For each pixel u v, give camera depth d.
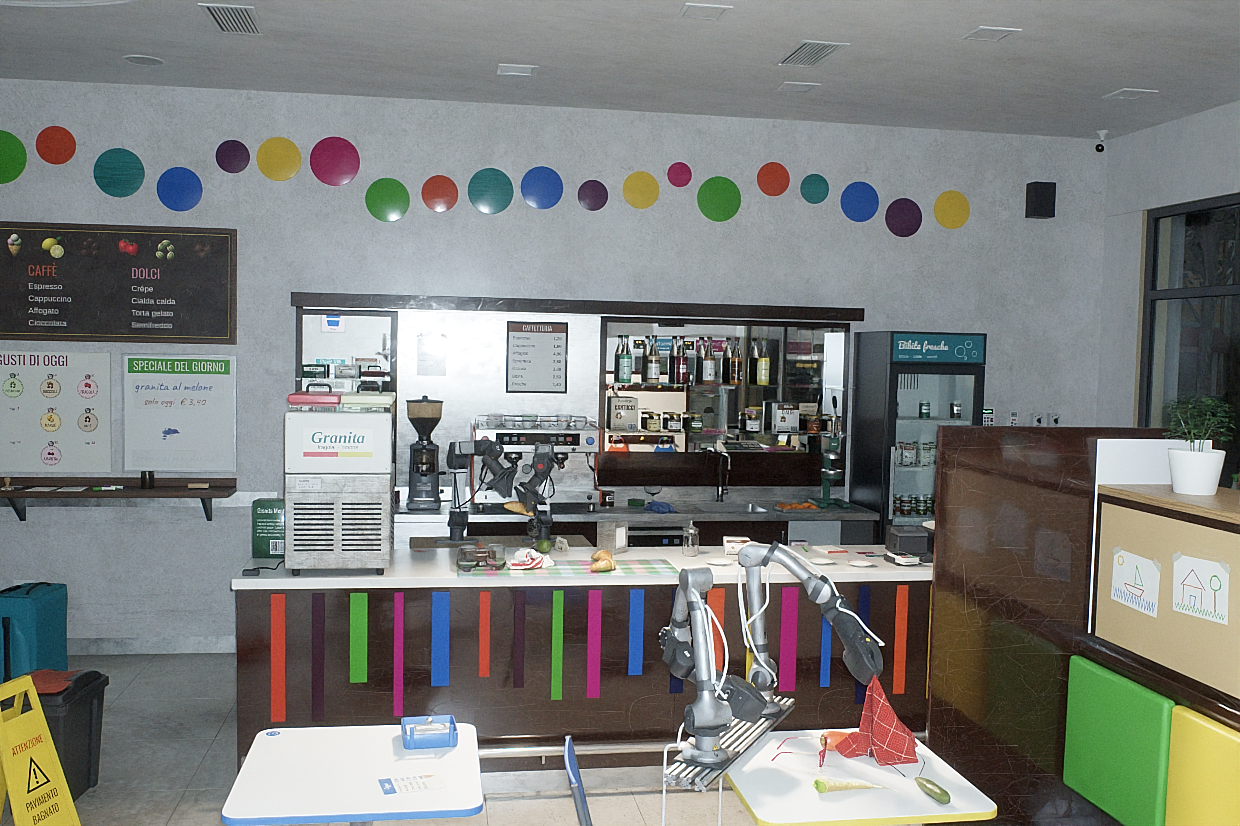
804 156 6.861
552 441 6.202
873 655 2.998
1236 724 2.653
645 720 4.603
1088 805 3.255
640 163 6.699
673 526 6.458
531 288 6.639
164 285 6.269
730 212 6.801
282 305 6.413
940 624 3.248
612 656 4.563
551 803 4.439
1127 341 6.965
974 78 5.687
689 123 6.732
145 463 6.322
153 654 6.401
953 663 3.263
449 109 6.497
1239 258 19.728
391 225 6.485
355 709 4.407
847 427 7.014
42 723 3.980
